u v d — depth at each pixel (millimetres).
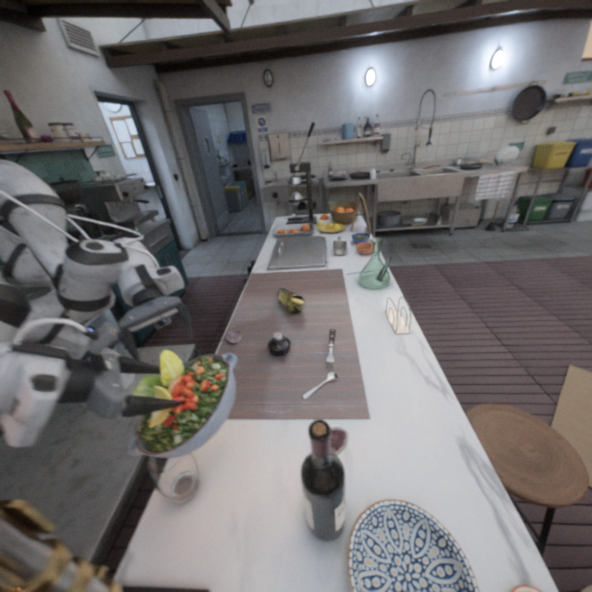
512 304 2573
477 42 3542
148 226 2723
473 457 618
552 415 1633
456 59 3635
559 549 1150
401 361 880
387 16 2925
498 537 503
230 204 6570
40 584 219
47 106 2297
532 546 490
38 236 650
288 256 1652
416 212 4673
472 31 3493
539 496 772
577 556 1126
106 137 2896
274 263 1583
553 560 1124
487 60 3625
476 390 1815
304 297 1262
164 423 447
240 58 3721
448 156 4206
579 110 3837
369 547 500
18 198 612
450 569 467
